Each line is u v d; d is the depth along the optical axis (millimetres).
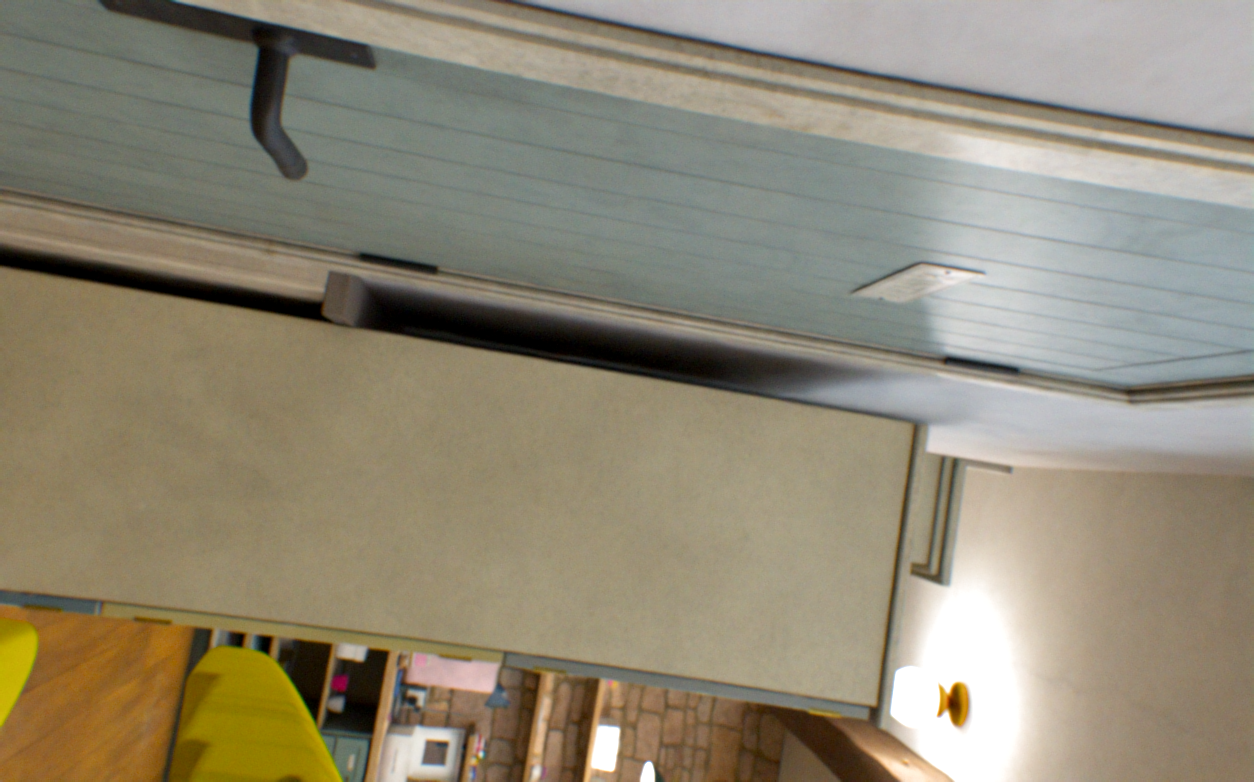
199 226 1495
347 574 1713
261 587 1699
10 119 1075
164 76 836
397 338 1736
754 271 1192
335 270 1555
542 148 848
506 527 1742
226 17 671
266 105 681
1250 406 1610
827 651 1789
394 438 1729
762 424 1794
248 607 1695
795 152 755
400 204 1146
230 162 1087
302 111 862
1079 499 3536
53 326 1683
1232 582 2810
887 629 1803
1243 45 511
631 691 6101
